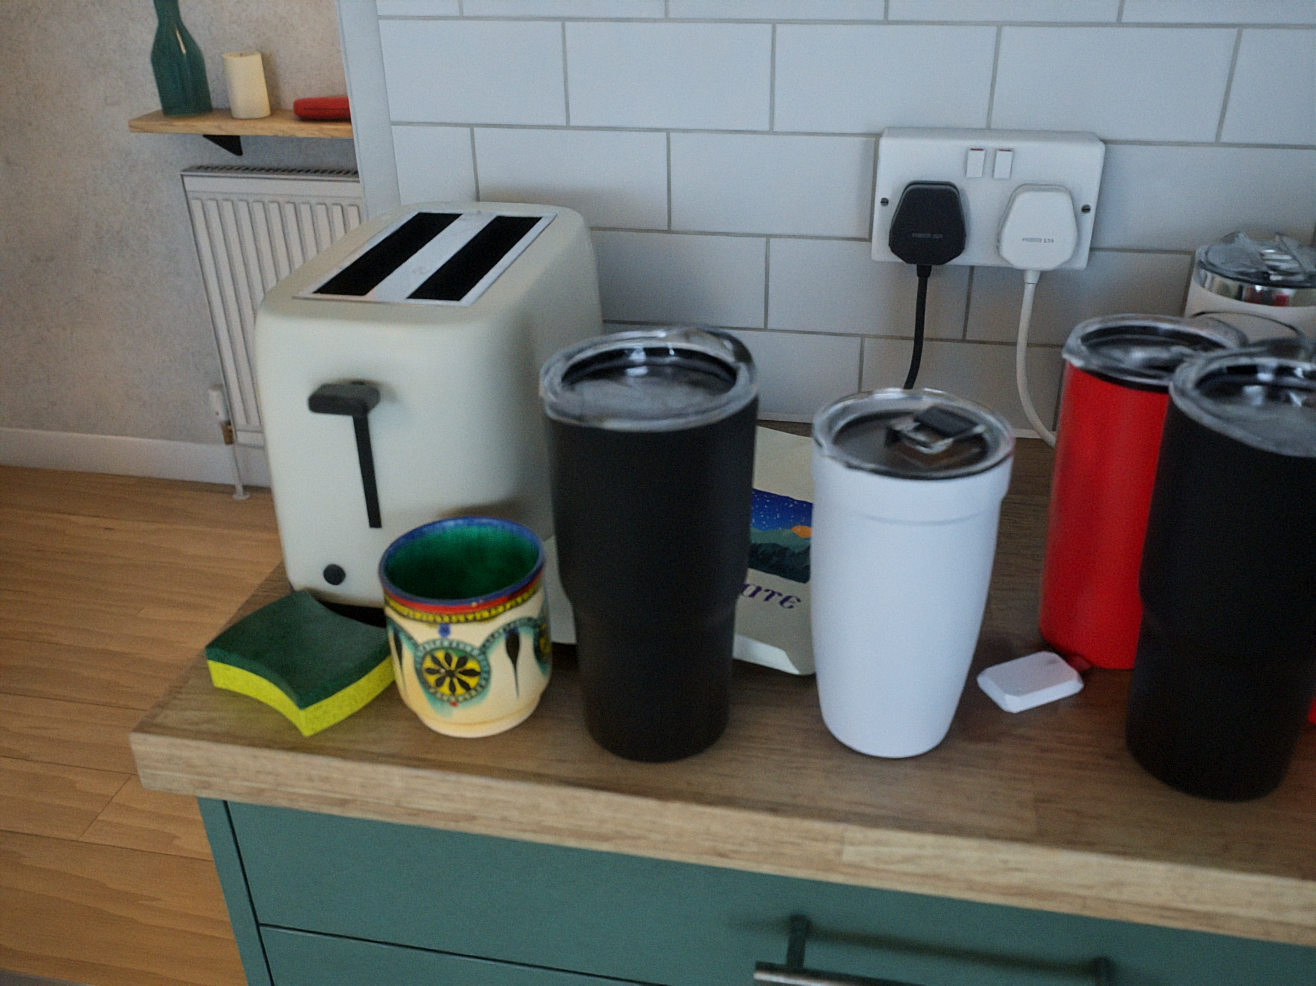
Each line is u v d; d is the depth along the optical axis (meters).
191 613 2.336
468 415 0.641
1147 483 0.602
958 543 0.534
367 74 0.892
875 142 0.842
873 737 0.597
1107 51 0.786
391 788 0.614
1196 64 0.779
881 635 0.558
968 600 0.555
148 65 2.354
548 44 0.852
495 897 0.698
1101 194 0.829
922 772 0.597
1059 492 0.643
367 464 0.655
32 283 2.650
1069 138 0.794
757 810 0.576
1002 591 0.738
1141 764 0.596
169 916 1.678
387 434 0.647
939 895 0.577
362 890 0.718
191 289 2.580
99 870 1.755
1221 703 0.547
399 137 0.907
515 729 0.631
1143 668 0.580
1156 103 0.795
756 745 0.617
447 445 0.646
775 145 0.856
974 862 0.562
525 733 0.628
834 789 0.588
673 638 0.563
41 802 1.882
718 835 0.585
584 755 0.612
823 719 0.634
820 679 0.609
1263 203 0.812
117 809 1.866
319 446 0.659
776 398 0.951
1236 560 0.507
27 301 2.676
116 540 2.586
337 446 0.657
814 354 0.927
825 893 0.646
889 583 0.543
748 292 0.913
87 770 1.945
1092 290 0.862
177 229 2.516
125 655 2.219
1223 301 0.740
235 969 1.597
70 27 2.347
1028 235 0.790
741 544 0.560
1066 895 0.561
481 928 0.714
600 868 0.670
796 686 0.659
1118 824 0.564
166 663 2.196
